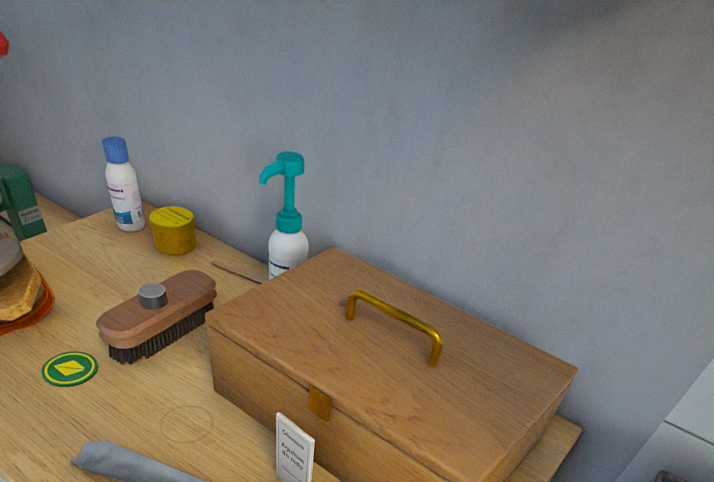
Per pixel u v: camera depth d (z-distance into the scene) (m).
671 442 0.541
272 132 0.629
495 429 0.436
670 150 0.408
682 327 0.473
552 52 0.419
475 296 0.585
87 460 0.510
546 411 0.480
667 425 0.533
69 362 0.596
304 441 0.439
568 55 0.413
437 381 0.470
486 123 0.478
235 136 0.667
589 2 0.388
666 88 0.389
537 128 0.455
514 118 0.462
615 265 0.479
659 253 0.452
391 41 0.488
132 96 0.741
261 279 0.727
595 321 0.519
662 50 0.379
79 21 0.722
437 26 0.458
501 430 0.436
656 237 0.446
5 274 0.595
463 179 0.520
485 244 0.544
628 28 0.383
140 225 0.793
